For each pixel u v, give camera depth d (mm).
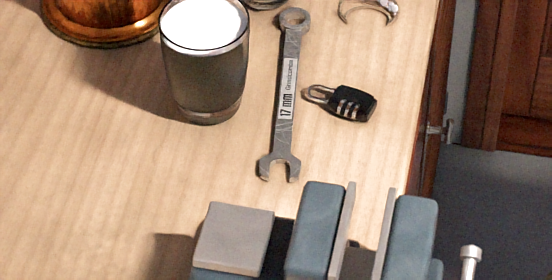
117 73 1335
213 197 1220
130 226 1198
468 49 2303
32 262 1171
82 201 1219
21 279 1158
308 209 1081
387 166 1243
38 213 1210
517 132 2477
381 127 1278
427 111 1578
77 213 1209
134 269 1164
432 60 1522
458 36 2288
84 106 1304
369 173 1237
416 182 1511
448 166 2421
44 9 1390
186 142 1268
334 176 1236
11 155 1260
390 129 1276
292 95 1298
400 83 1319
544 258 2271
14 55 1356
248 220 1110
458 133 2443
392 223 1072
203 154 1257
